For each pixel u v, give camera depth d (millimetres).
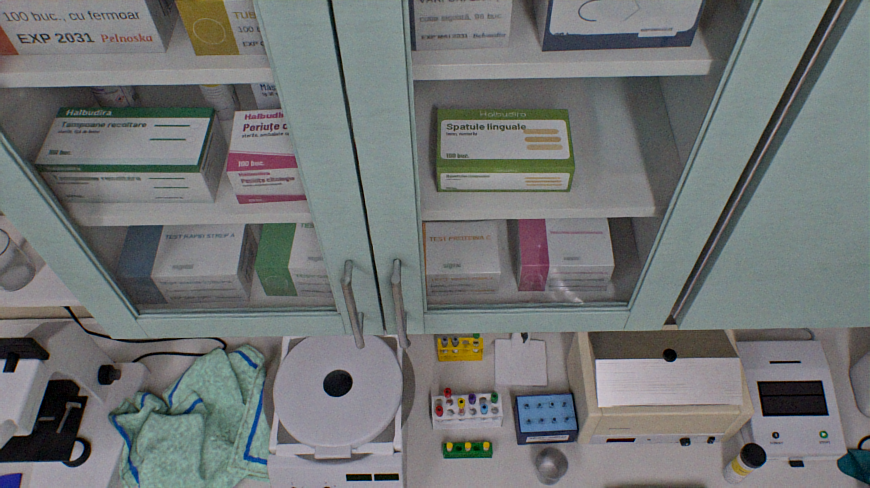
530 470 1495
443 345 1588
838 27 588
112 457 1474
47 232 797
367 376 1398
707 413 1374
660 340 1446
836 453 1453
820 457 1472
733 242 827
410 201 757
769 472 1485
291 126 662
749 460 1365
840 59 602
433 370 1629
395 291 826
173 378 1628
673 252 843
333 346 1437
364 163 706
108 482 1448
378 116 652
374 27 570
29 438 1342
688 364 1394
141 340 1676
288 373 1405
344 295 835
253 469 1475
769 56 598
